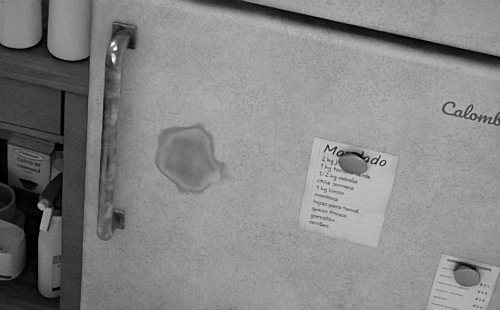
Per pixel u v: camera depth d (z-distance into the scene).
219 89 1.453
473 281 1.527
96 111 1.515
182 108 1.483
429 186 1.472
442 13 1.327
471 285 1.533
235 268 1.624
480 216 1.483
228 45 1.413
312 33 1.382
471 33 1.334
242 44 1.408
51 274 2.110
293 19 1.389
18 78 1.739
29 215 2.310
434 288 1.568
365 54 1.380
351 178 1.490
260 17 1.389
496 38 1.331
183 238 1.612
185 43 1.424
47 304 2.137
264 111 1.459
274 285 1.627
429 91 1.391
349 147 1.462
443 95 1.390
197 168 1.534
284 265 1.602
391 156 1.457
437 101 1.397
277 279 1.620
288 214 1.547
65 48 1.725
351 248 1.559
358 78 1.401
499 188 1.451
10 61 1.728
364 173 1.481
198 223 1.590
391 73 1.388
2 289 2.152
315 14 1.364
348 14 1.354
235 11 1.392
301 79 1.419
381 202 1.502
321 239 1.561
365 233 1.538
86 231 1.646
